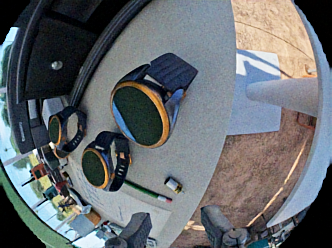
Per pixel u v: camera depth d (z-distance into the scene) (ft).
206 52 0.323
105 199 0.704
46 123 0.518
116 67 0.431
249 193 2.605
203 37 0.313
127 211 0.646
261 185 2.422
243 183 2.636
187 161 0.419
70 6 0.222
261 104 2.116
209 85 0.344
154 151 0.453
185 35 0.329
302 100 0.528
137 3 0.300
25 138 0.423
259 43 1.806
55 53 0.259
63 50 0.283
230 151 2.628
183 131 0.401
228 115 0.343
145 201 0.551
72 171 0.811
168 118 0.185
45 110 0.489
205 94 0.354
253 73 2.044
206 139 0.381
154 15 0.339
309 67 1.113
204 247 3.776
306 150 1.566
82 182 0.779
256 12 1.509
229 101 0.334
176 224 0.539
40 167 0.784
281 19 1.156
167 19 0.330
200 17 0.295
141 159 0.483
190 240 4.124
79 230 0.564
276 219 0.229
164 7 0.319
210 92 0.348
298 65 1.378
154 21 0.345
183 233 4.032
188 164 0.421
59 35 0.218
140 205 0.574
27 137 0.445
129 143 0.484
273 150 2.175
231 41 0.286
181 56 0.351
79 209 1.285
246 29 1.831
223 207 3.005
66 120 0.397
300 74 1.413
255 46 1.877
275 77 1.823
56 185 0.713
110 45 0.406
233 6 1.727
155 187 0.498
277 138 2.087
